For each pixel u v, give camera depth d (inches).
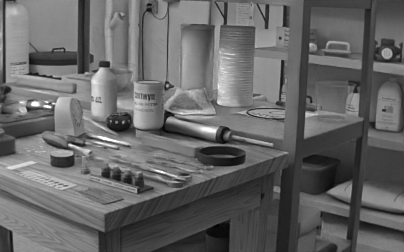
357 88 150.08
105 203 44.07
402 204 131.27
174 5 182.90
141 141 62.86
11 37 143.34
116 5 187.35
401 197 132.95
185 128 64.96
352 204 77.16
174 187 48.57
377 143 130.12
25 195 48.26
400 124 136.45
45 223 47.81
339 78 152.82
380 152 148.44
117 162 54.86
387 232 135.82
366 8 69.70
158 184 49.18
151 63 191.84
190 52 79.56
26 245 123.17
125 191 47.17
